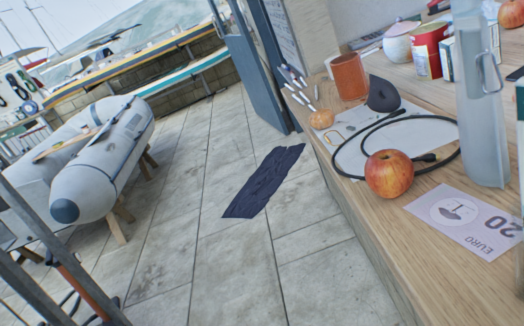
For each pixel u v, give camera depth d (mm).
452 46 697
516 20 838
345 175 591
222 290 1786
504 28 886
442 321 327
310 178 2381
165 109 6080
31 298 1282
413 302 378
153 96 5962
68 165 2243
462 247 387
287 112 3403
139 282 2129
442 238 408
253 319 1552
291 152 2820
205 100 5765
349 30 1412
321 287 1555
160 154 4194
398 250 418
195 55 5745
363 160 618
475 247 379
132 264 2335
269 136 3321
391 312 1324
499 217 400
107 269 2406
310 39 1171
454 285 352
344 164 632
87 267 2540
